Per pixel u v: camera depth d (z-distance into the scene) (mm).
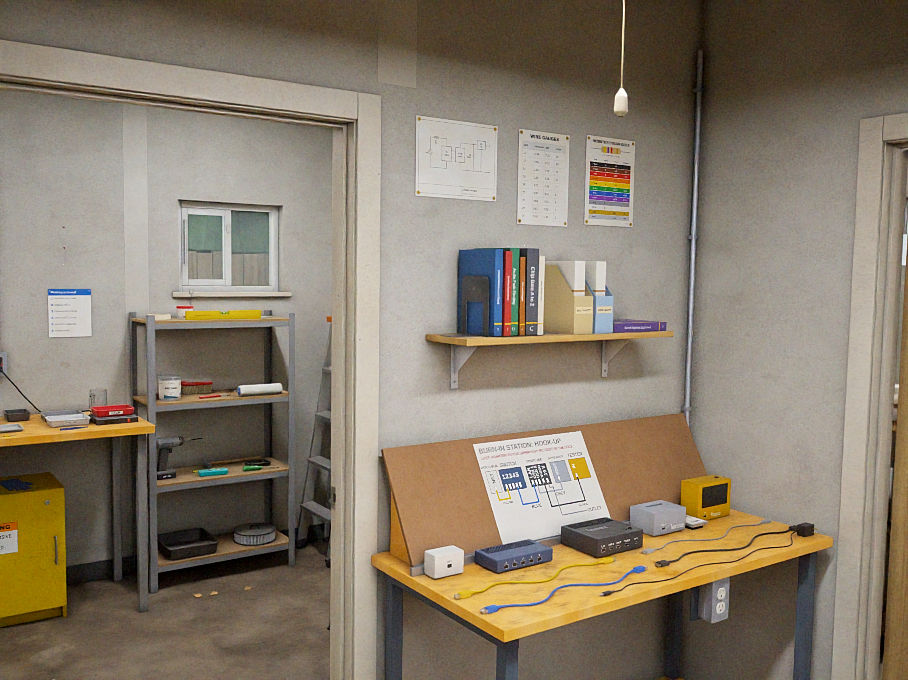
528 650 2719
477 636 2597
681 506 2619
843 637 2589
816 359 2647
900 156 2475
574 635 2829
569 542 2433
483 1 2439
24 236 4185
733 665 2938
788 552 2445
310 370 5102
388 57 2280
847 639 2579
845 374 2571
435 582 2150
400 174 2327
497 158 2508
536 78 2568
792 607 2743
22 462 4254
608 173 2759
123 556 4565
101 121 4344
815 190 2632
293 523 4738
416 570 2191
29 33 1797
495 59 2478
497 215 2523
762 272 2795
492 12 2460
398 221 2335
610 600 2049
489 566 2238
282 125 4891
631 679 3002
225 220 4814
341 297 2302
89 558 4468
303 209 5001
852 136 2529
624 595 2082
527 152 2566
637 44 2793
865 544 2543
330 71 2189
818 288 2634
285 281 4971
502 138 2513
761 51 2772
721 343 2937
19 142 4142
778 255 2744
